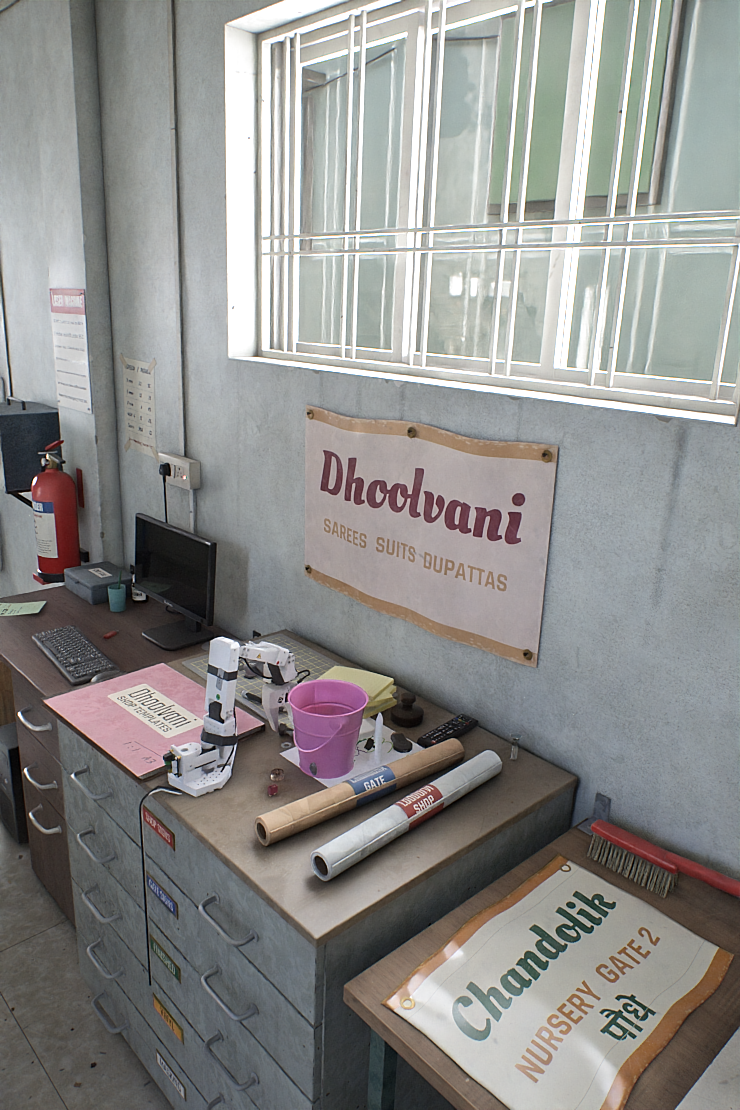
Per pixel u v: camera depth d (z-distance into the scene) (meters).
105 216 2.557
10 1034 1.922
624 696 1.452
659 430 1.313
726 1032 1.088
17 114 2.911
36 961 2.137
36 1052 1.879
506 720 1.674
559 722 1.572
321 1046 1.200
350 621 1.999
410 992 1.131
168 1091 1.675
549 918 1.279
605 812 1.523
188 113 2.126
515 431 1.526
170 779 1.452
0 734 2.546
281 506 2.129
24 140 2.906
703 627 1.317
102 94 2.439
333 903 1.184
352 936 1.179
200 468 2.400
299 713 1.455
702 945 1.237
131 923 1.657
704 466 1.268
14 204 3.072
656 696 1.404
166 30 2.133
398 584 1.834
